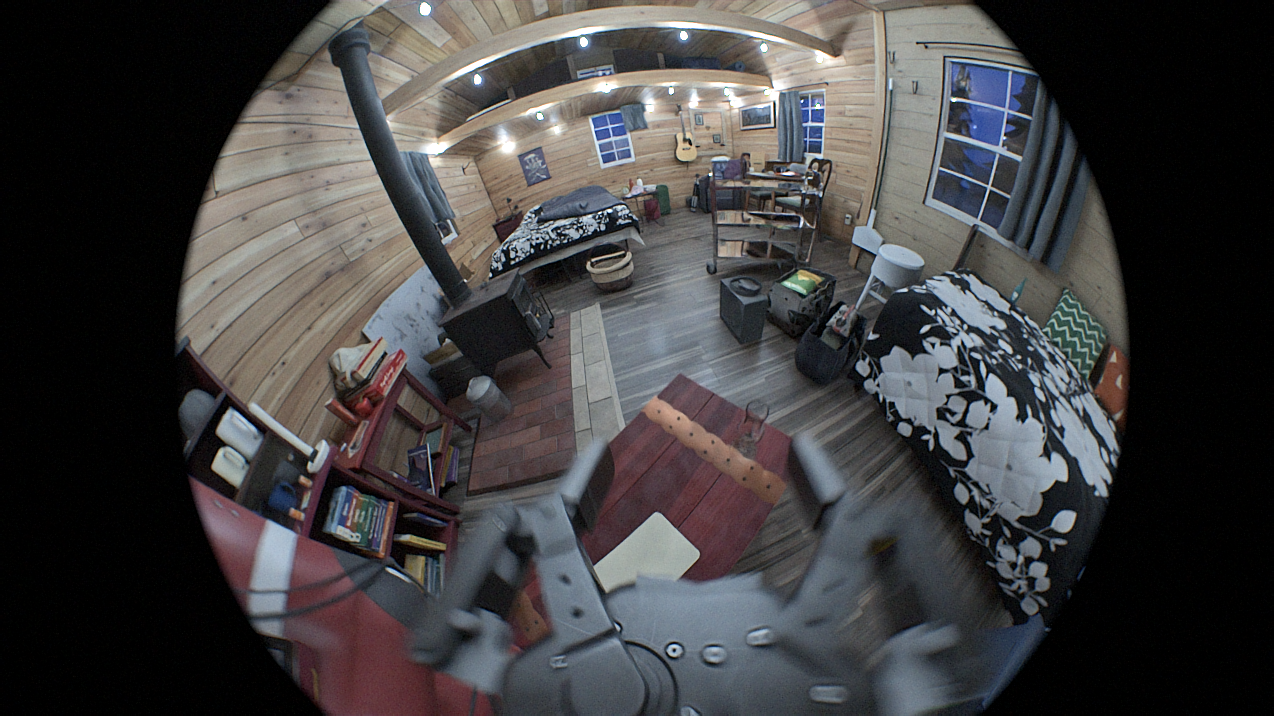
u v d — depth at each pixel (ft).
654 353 4.874
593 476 0.292
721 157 10.179
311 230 1.370
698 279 6.651
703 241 8.721
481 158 8.216
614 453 1.758
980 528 0.900
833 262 6.462
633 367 4.707
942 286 2.026
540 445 3.759
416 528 2.527
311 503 0.720
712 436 1.717
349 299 2.420
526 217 9.761
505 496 3.192
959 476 1.355
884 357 2.513
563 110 6.768
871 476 2.418
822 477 0.218
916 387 2.037
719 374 4.228
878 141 3.213
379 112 1.156
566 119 8.281
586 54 6.117
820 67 3.740
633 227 7.108
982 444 1.088
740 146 10.609
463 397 4.934
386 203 3.243
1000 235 1.394
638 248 9.210
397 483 2.064
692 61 5.679
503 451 3.757
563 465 3.453
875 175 3.871
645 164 11.128
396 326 3.593
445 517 2.581
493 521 0.199
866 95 3.293
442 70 1.935
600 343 5.333
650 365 4.666
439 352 4.172
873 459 2.562
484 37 2.456
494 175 9.093
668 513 1.395
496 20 2.046
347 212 2.130
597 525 1.394
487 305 3.673
